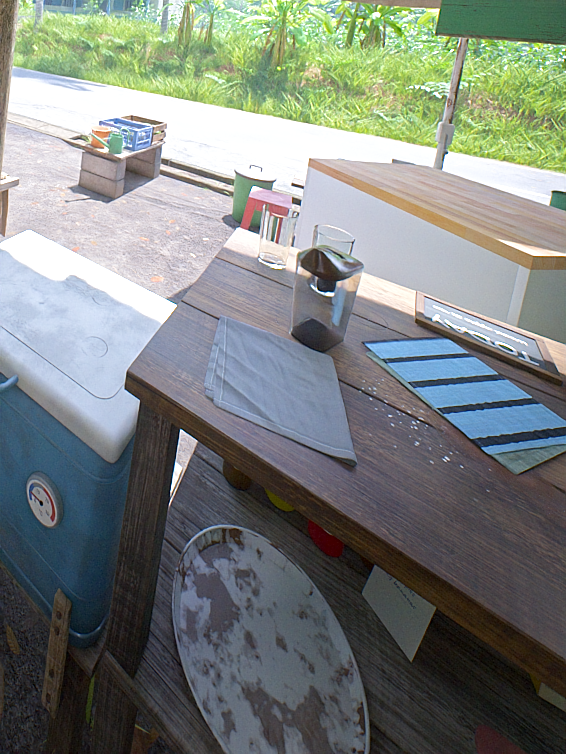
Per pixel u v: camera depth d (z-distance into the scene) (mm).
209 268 776
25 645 843
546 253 979
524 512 395
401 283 1261
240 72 11381
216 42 13241
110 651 551
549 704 554
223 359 541
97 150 3385
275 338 590
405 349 607
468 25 776
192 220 3081
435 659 583
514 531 377
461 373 571
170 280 2243
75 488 653
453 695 551
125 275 2239
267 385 507
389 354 592
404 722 523
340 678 551
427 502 394
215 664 550
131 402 686
